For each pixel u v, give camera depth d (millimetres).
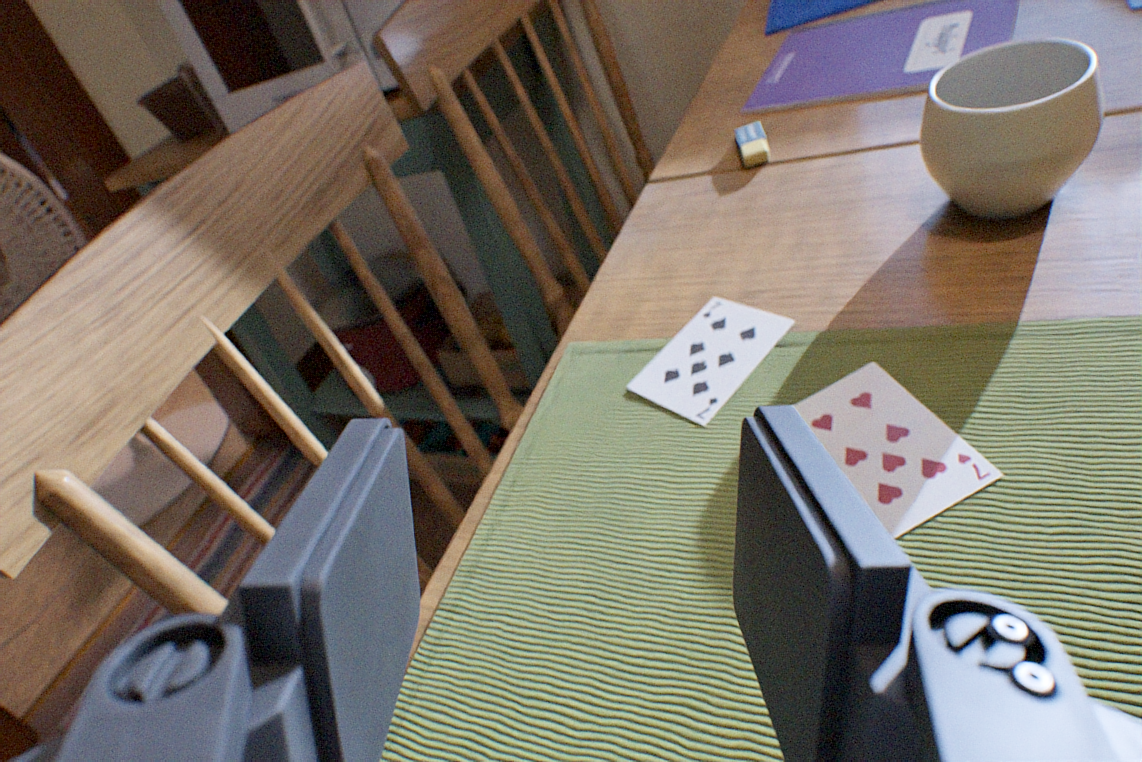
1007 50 425
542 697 301
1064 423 305
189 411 2387
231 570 1716
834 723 73
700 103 711
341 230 639
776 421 95
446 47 835
